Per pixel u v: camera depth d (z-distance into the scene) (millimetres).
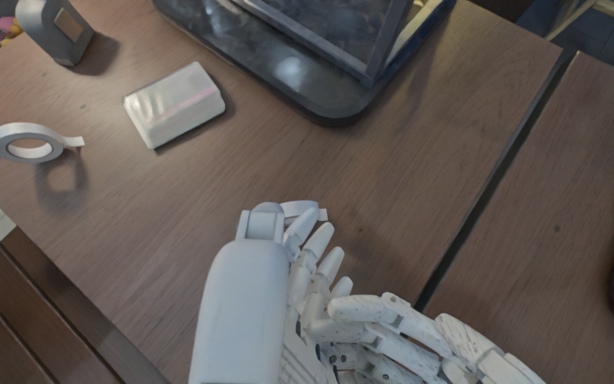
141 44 410
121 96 379
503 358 88
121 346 556
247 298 51
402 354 136
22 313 577
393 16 254
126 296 297
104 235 317
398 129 368
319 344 146
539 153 353
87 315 575
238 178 342
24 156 324
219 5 396
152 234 319
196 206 330
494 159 356
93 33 413
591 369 275
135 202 331
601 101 378
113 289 299
